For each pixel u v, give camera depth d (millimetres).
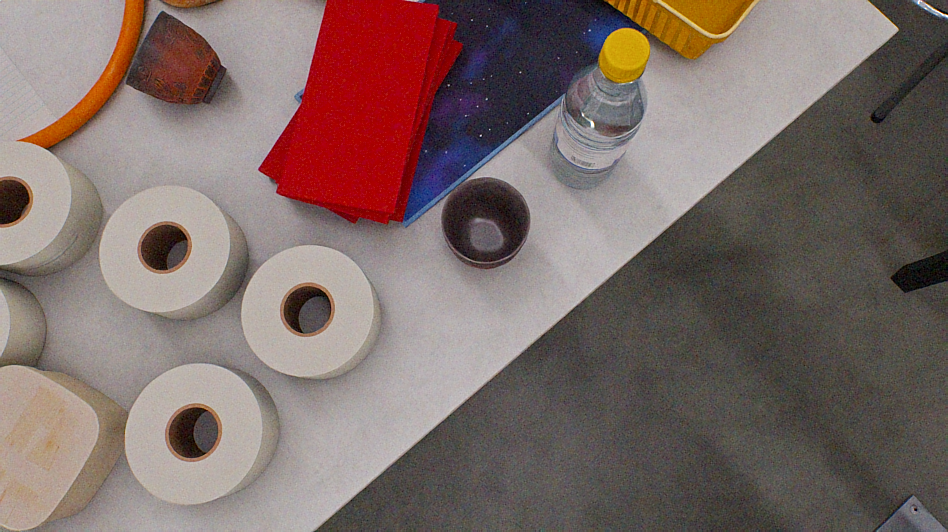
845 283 1464
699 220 1494
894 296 1457
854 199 1499
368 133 656
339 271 630
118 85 727
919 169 1511
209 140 714
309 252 634
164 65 657
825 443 1401
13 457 595
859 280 1465
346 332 619
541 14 734
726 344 1442
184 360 670
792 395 1420
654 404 1419
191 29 681
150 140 714
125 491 647
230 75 727
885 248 1477
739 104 715
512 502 1385
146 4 745
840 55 724
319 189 645
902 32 1574
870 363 1431
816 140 1526
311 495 644
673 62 725
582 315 1457
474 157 704
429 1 738
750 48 727
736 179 1511
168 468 598
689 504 1381
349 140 655
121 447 649
